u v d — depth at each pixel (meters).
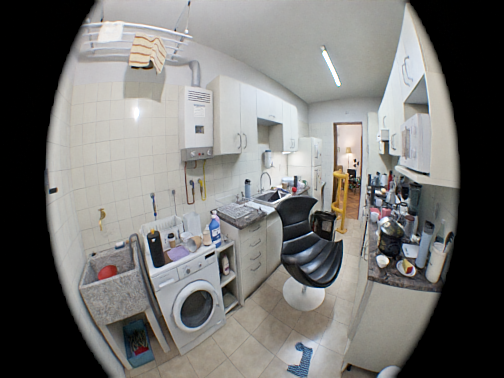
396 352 0.367
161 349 0.895
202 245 1.173
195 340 1.022
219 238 1.373
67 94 0.415
